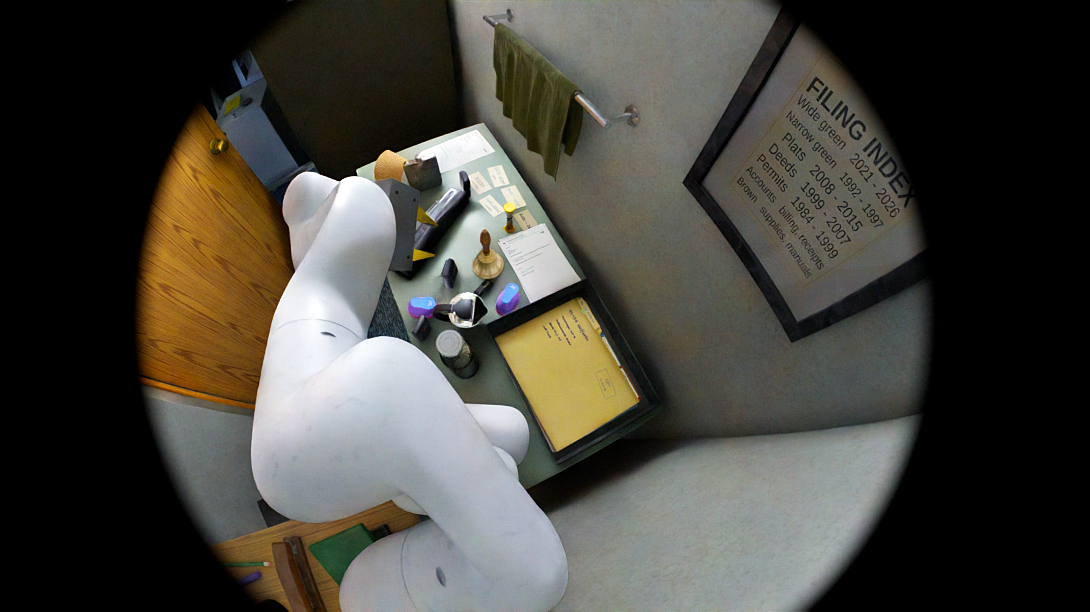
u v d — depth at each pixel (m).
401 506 0.325
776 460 0.373
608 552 0.409
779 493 0.297
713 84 0.306
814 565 0.161
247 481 0.882
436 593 0.138
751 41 0.228
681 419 0.755
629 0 0.325
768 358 0.423
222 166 0.830
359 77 0.909
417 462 0.131
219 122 1.213
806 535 0.201
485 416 0.449
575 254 0.943
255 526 0.793
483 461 0.164
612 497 0.649
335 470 0.128
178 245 0.731
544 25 0.520
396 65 0.943
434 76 1.067
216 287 0.962
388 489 0.139
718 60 0.279
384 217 0.292
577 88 0.466
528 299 0.844
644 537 0.400
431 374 0.173
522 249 0.888
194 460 0.668
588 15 0.409
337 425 0.127
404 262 0.503
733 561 0.239
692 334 0.589
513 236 0.901
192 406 0.761
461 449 0.153
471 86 1.075
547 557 0.155
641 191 0.547
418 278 0.844
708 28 0.262
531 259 0.879
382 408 0.134
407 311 0.812
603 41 0.421
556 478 1.161
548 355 0.778
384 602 0.141
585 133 0.612
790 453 0.362
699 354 0.592
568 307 0.822
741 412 0.526
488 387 0.763
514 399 0.758
